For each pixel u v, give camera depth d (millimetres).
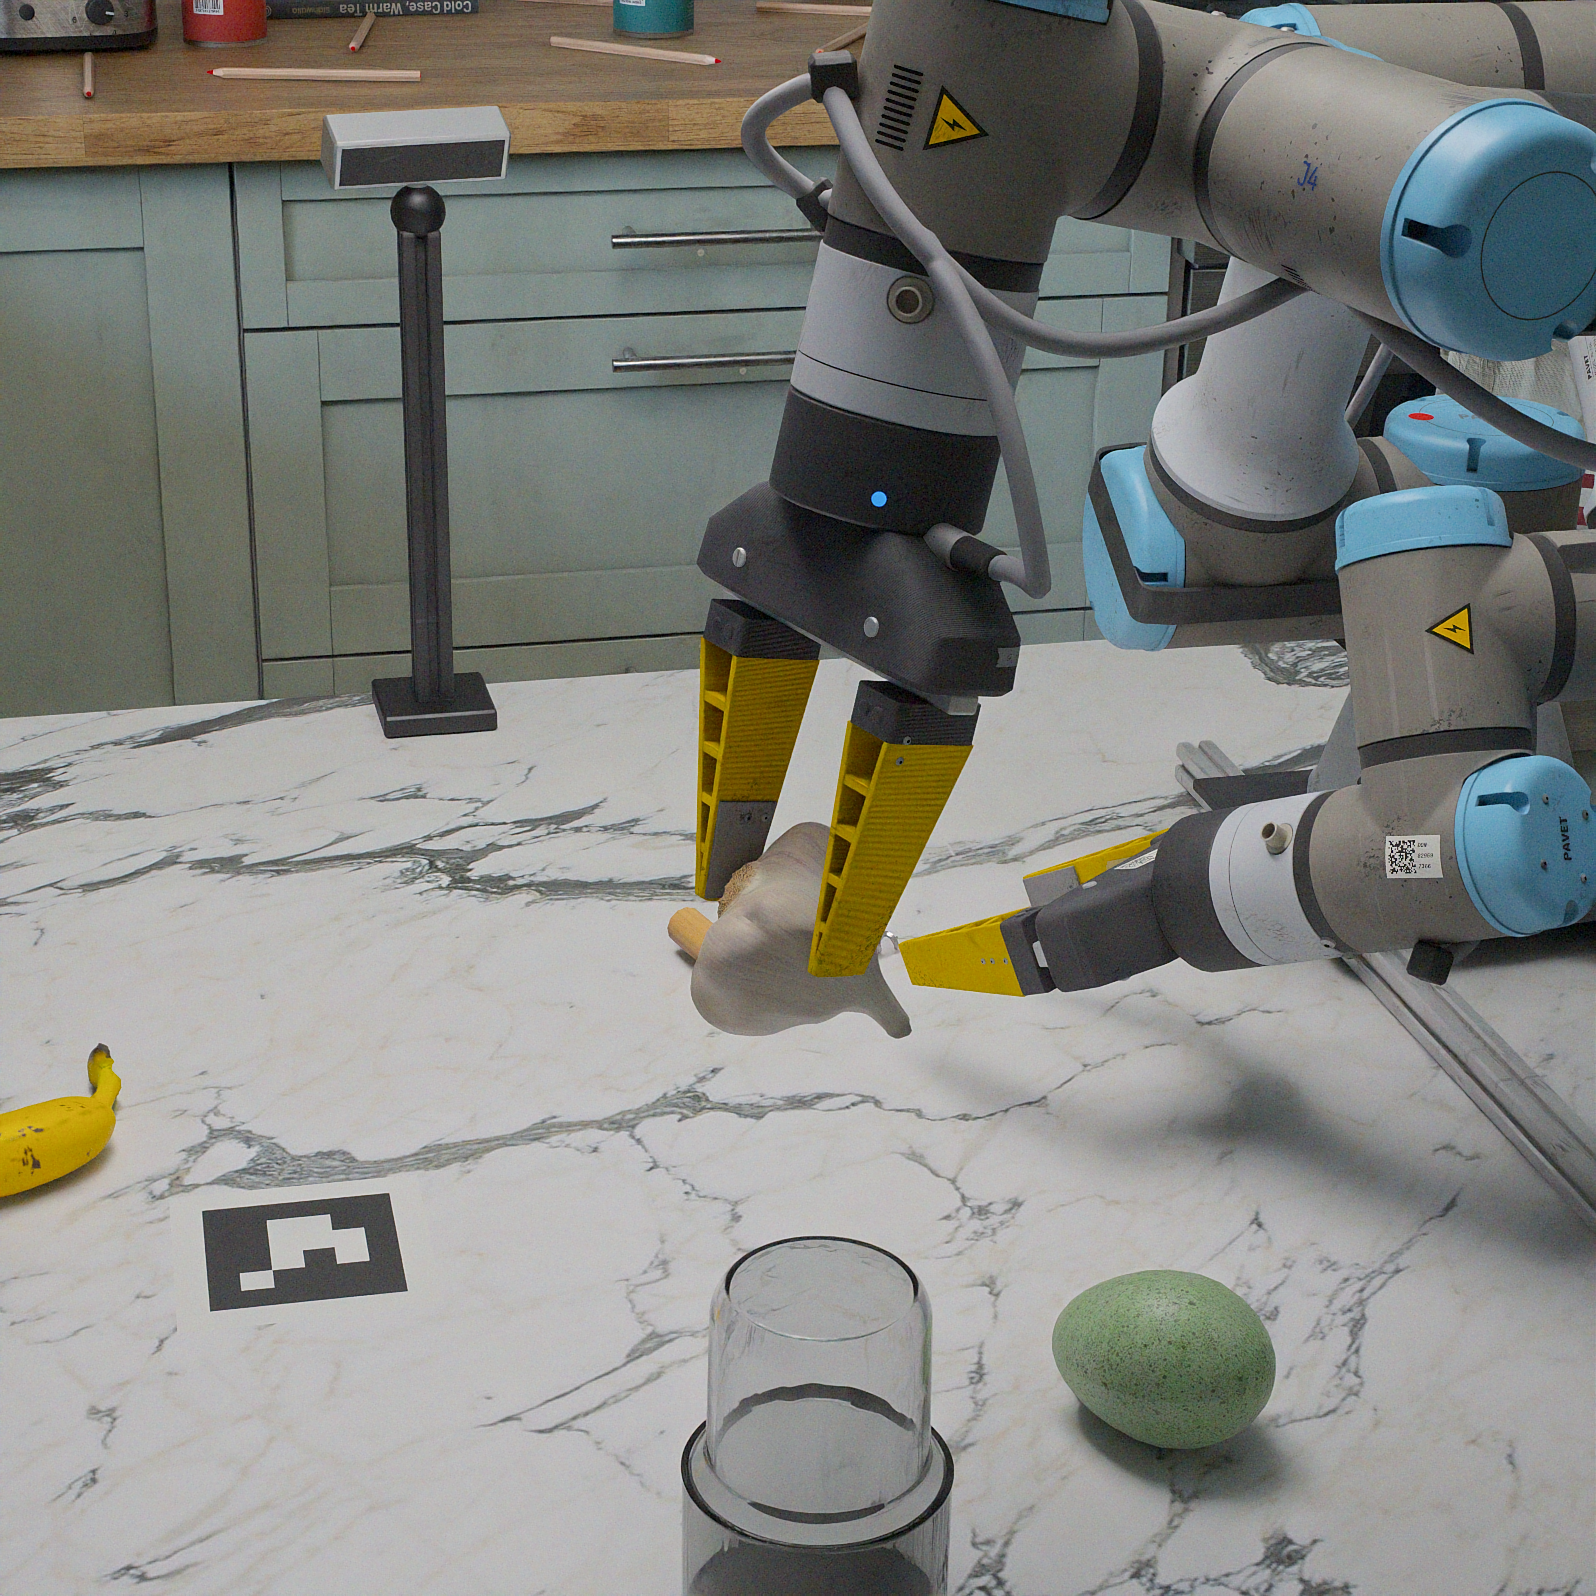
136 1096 1247
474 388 2544
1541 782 1069
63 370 2468
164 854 1466
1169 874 1172
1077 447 2698
